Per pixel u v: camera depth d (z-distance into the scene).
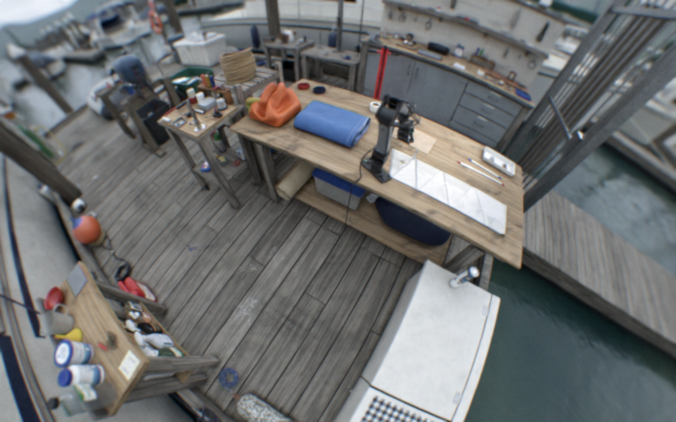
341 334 1.467
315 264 1.727
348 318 1.526
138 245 1.736
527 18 1.437
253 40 4.181
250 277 1.653
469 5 1.668
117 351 0.611
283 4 3.739
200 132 1.206
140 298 1.212
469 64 2.085
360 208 1.735
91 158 2.423
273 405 1.201
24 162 1.328
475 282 1.606
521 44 1.591
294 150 1.250
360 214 1.707
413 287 1.362
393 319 1.408
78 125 3.032
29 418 0.427
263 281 1.642
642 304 1.439
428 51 2.080
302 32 3.807
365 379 1.255
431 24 2.068
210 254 1.732
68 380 0.420
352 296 1.608
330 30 3.499
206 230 1.845
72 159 2.445
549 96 1.542
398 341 1.048
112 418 0.744
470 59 2.155
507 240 0.988
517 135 2.109
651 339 1.375
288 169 1.950
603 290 1.563
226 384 1.239
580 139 0.971
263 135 1.323
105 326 0.652
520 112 1.841
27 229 1.323
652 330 1.292
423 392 0.910
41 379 0.586
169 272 1.628
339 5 2.159
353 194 1.531
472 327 1.072
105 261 1.624
